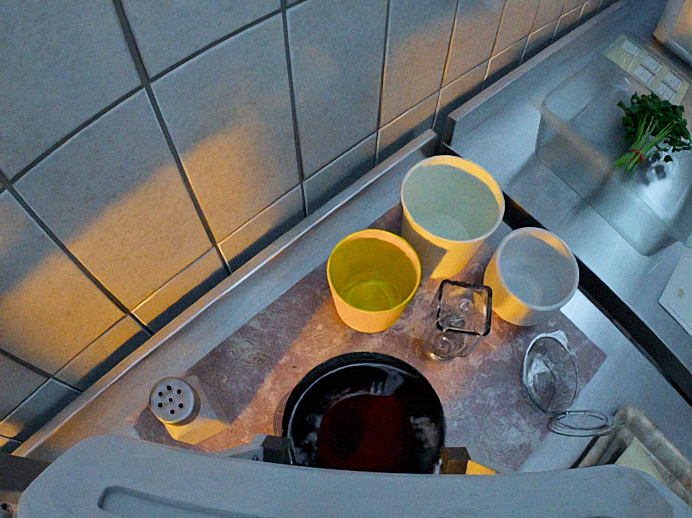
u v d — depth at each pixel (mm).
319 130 425
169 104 280
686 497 372
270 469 141
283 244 465
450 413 437
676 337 466
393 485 135
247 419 434
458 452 183
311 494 127
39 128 216
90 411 399
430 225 522
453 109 602
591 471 135
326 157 468
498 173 570
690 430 411
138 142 283
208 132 326
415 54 441
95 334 386
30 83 193
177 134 305
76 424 394
